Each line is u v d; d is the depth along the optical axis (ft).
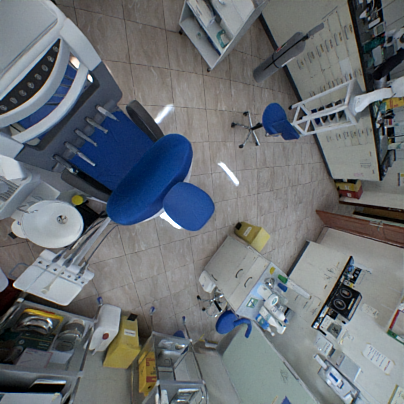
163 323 6.213
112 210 2.302
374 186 9.659
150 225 5.243
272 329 9.380
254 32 5.620
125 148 3.172
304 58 5.624
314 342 7.431
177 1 4.251
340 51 4.792
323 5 4.175
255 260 4.926
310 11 4.452
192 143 5.375
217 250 6.742
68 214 2.281
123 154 3.178
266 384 5.188
